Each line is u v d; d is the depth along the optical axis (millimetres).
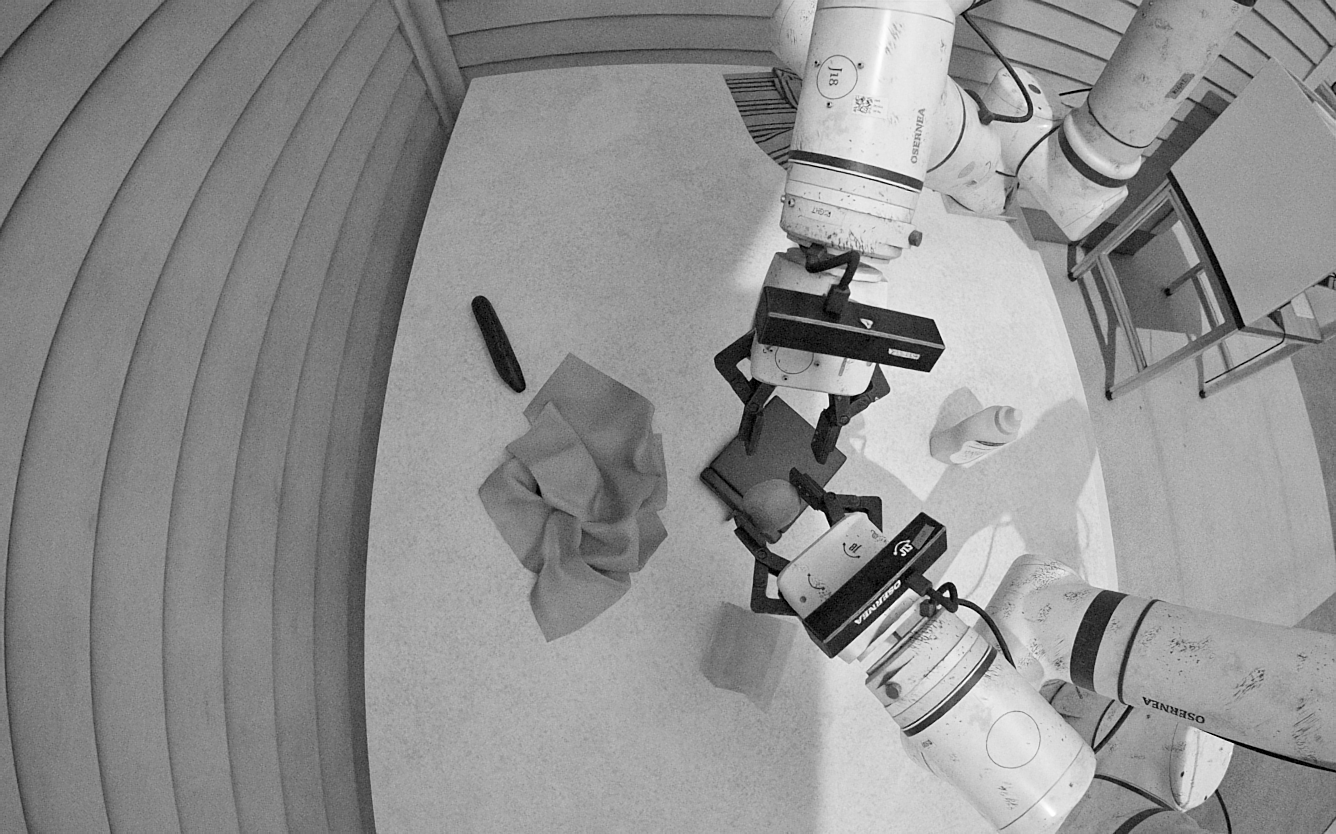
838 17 259
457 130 1011
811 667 671
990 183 878
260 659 533
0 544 179
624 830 581
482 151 985
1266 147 753
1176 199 1186
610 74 1078
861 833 578
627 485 697
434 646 664
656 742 631
